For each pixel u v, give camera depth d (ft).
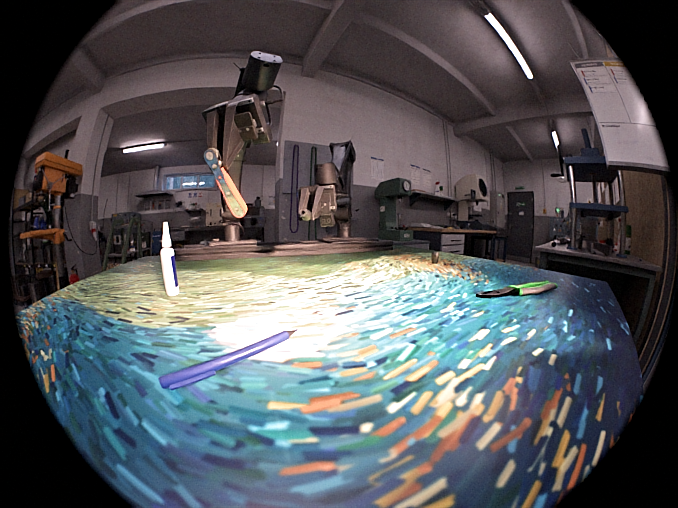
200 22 2.296
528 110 5.470
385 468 0.173
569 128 5.126
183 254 1.708
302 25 3.768
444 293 0.985
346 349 0.536
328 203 1.619
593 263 1.296
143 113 4.991
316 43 4.169
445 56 4.696
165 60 3.083
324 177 1.794
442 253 2.506
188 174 15.138
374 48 5.024
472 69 4.925
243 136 0.874
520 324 0.545
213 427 0.213
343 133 7.043
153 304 0.650
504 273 1.323
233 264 1.665
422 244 6.736
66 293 0.350
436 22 3.081
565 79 2.346
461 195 9.939
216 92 4.930
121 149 6.989
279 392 0.350
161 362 0.334
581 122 3.895
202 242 14.820
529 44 2.078
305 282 1.213
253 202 18.072
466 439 0.195
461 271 1.468
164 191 12.355
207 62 4.127
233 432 0.218
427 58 4.766
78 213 2.583
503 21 1.798
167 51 2.829
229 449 0.178
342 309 0.826
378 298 0.955
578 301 0.560
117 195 10.878
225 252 1.918
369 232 8.072
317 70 5.632
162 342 0.418
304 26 3.828
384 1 2.628
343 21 3.151
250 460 0.169
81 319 0.285
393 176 8.326
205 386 0.314
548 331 0.438
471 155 11.340
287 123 6.053
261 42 4.306
